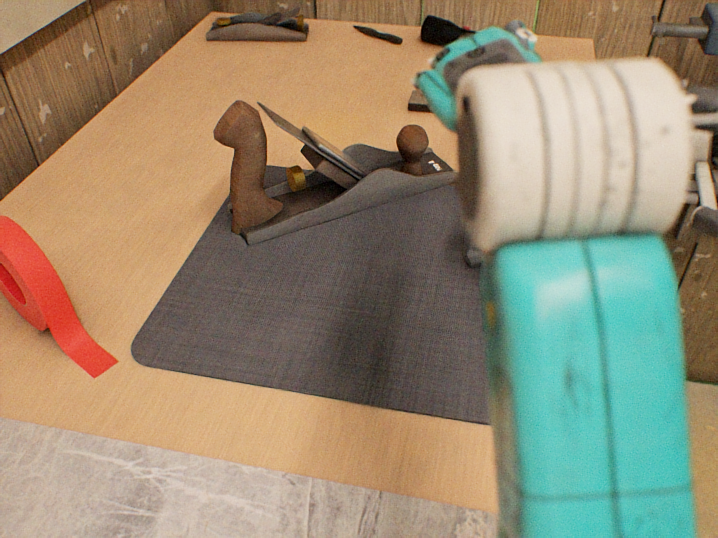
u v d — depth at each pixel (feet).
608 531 0.591
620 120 0.585
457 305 1.859
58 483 1.443
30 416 1.586
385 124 2.689
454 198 2.266
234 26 3.326
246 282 1.941
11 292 1.787
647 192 0.598
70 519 1.378
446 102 0.957
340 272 1.972
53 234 2.139
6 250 1.601
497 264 0.636
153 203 2.270
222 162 2.473
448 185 2.328
